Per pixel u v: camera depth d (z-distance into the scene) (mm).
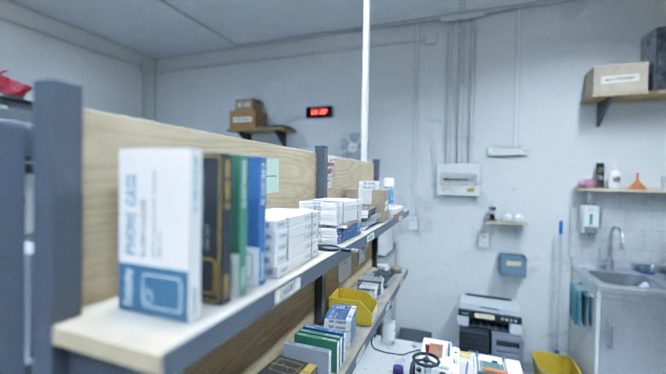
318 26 3252
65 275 348
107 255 413
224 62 3860
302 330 820
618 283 2493
